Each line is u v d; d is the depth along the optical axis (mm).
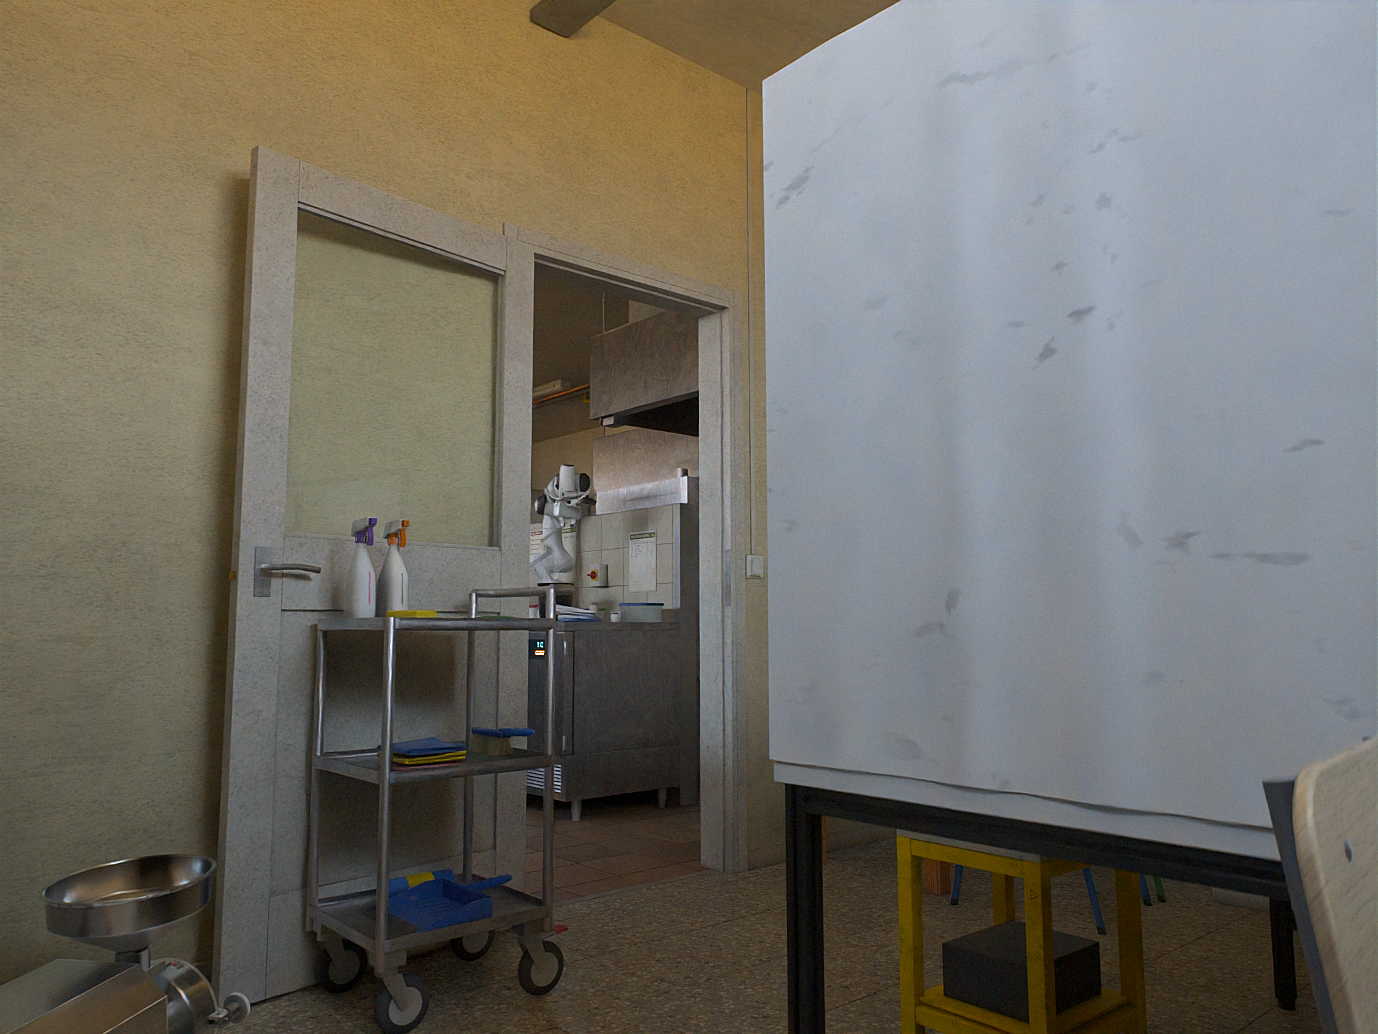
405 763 2239
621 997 2383
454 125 3088
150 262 2486
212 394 2556
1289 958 2302
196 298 2550
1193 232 958
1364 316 846
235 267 2620
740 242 3879
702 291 3706
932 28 1206
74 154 2396
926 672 1153
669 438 8156
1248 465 905
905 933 1989
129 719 2371
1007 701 1072
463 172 3095
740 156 3920
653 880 3489
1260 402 901
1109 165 1026
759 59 3774
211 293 2575
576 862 3761
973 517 1114
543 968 2390
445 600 2817
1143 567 972
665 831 4323
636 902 3206
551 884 2400
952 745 1116
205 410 2542
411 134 2989
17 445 2271
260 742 2390
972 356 1130
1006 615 1080
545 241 3261
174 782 2423
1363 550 835
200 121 2594
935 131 1192
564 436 11164
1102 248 1023
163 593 2442
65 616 2304
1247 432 908
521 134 3249
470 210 3100
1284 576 876
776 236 1388
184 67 2579
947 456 1146
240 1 2688
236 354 2603
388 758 2161
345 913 2383
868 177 1268
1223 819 899
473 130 3131
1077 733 1006
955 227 1159
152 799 2389
